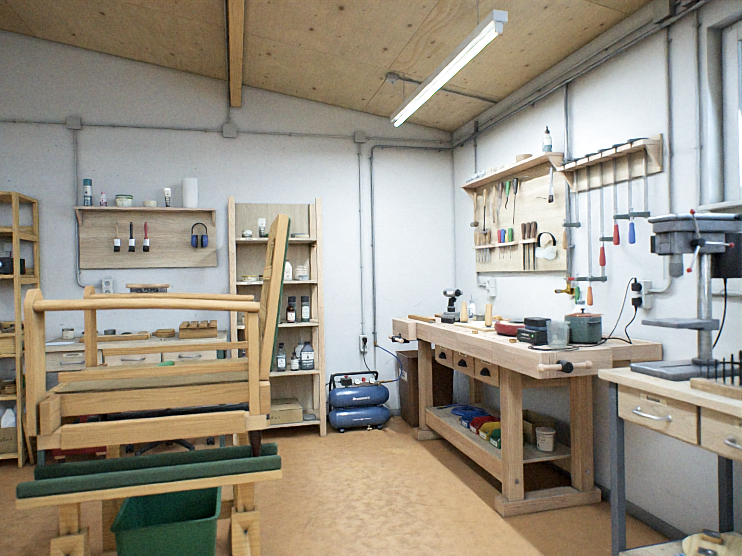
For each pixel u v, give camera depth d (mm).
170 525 1802
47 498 1552
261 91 4153
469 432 3171
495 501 2641
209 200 4053
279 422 3831
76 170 3801
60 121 3788
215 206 4064
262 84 4050
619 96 2598
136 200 3919
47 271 3768
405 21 2848
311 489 2948
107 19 3308
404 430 4019
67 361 3298
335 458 3437
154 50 3686
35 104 3747
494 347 2515
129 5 3088
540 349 2211
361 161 4362
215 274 4065
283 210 4192
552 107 3142
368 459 3407
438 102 3929
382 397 4042
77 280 3799
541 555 2220
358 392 4007
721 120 2136
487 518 2562
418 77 3538
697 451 2198
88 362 2182
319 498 2828
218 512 1892
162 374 1727
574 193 2956
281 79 3898
